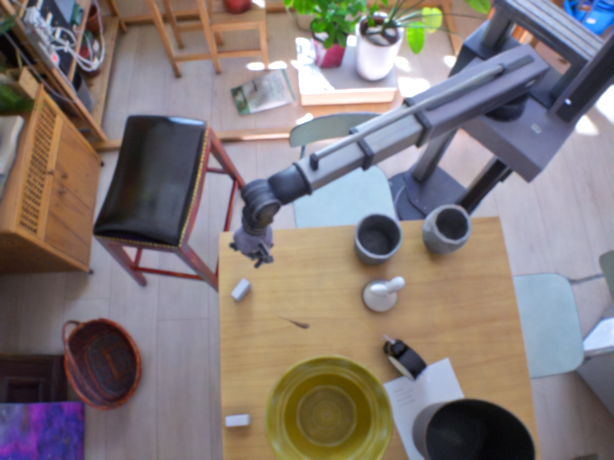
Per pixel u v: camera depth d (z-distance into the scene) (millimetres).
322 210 1673
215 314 1997
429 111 956
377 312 1255
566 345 1477
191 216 1480
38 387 1679
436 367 1198
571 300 1526
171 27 2366
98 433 1808
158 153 1472
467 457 1029
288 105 2384
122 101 2414
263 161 2266
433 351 1214
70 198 1869
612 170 2239
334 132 1516
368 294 1215
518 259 2070
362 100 2358
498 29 1129
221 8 2128
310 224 1653
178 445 1796
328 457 1073
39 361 1723
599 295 1998
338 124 1476
